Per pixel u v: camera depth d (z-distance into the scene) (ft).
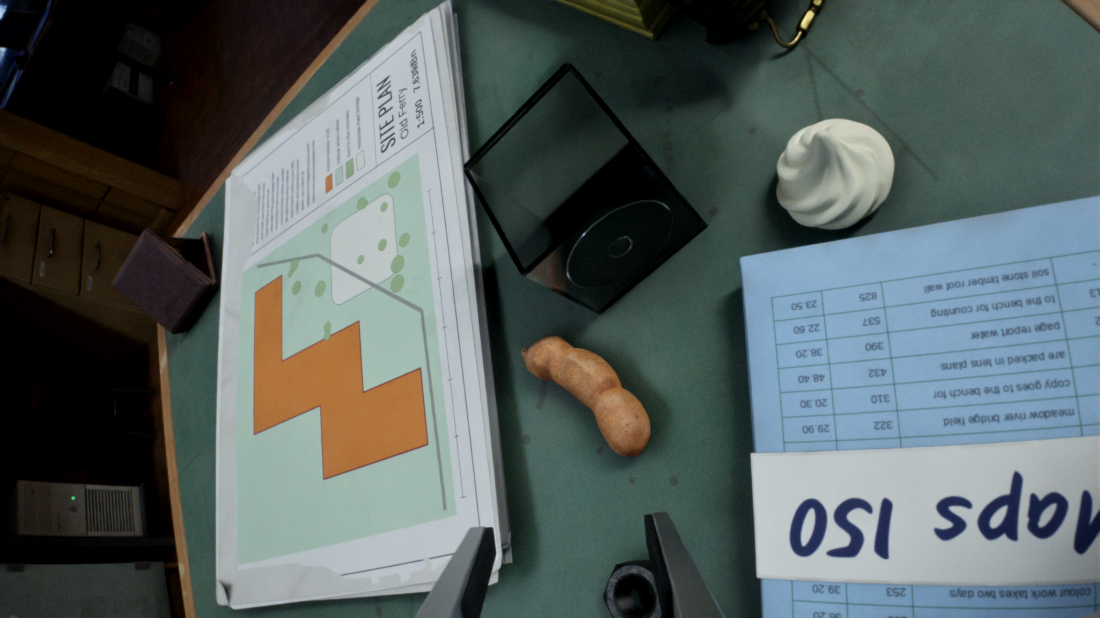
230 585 1.410
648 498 0.932
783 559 0.722
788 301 0.794
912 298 0.710
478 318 1.155
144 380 7.754
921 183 0.814
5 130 6.233
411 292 1.289
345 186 1.526
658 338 0.986
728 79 1.026
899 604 0.642
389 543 1.153
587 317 1.072
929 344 0.689
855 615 0.664
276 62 7.710
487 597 1.051
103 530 5.785
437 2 1.572
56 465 7.349
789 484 0.740
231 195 1.869
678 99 1.073
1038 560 0.574
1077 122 0.711
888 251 0.736
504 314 1.181
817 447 0.734
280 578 1.312
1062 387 0.601
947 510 0.637
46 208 6.948
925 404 0.677
